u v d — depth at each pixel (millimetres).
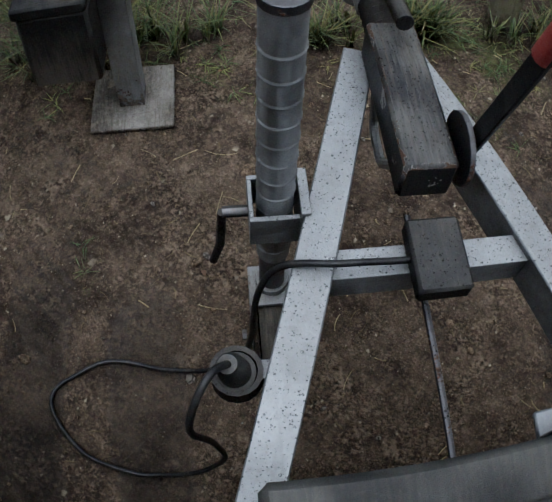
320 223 798
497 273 814
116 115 1470
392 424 1137
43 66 1211
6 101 1506
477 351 1215
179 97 1520
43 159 1417
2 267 1269
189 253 1307
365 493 374
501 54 1644
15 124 1468
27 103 1503
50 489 1037
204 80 1551
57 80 1252
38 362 1170
